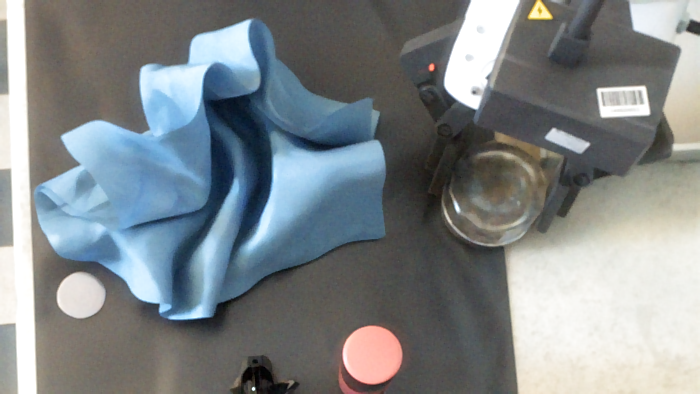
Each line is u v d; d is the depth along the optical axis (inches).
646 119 18.09
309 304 27.58
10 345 57.99
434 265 27.71
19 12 28.74
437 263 27.71
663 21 22.09
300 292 27.62
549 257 27.76
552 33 18.36
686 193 27.98
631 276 27.68
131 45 28.56
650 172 28.06
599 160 18.93
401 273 27.68
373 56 28.50
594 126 18.09
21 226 27.93
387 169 28.07
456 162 28.08
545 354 27.41
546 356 27.40
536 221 27.17
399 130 28.21
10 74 28.70
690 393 27.26
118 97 28.37
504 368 27.33
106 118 28.29
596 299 27.60
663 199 27.96
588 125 18.12
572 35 17.50
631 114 18.08
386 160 28.10
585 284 27.66
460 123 25.58
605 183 28.03
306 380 27.30
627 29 18.46
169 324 27.52
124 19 28.67
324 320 27.52
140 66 28.48
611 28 18.44
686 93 28.19
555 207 26.41
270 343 27.44
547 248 27.79
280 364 27.36
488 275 27.66
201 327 27.50
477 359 27.36
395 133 28.20
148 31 28.62
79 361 27.39
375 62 28.47
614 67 18.28
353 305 27.57
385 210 27.91
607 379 27.31
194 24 28.64
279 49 28.53
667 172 28.06
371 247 27.78
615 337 27.46
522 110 18.38
